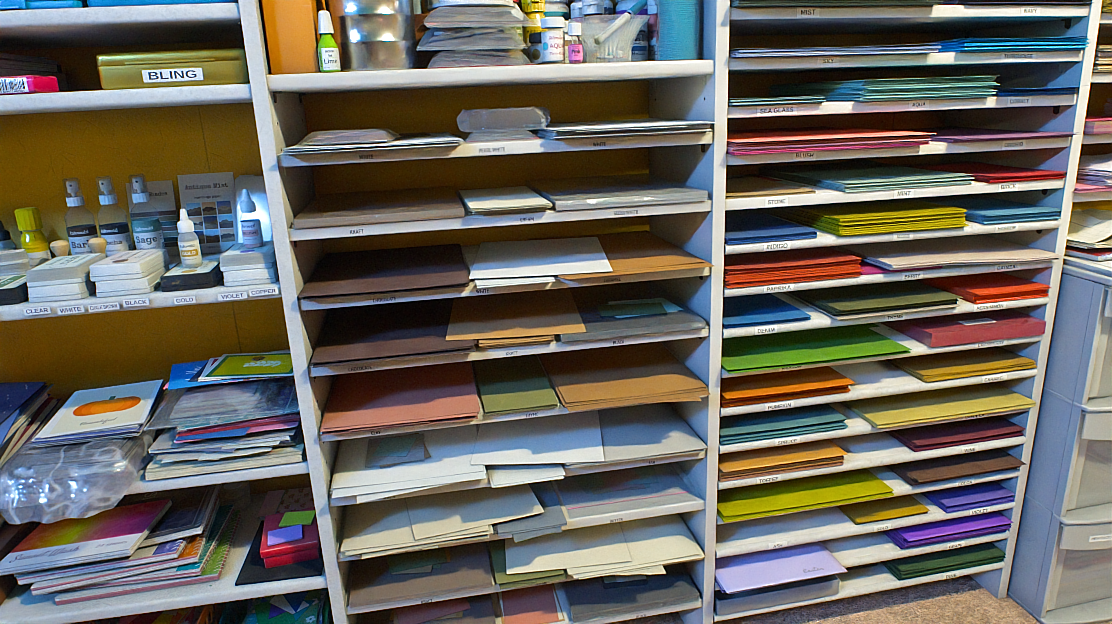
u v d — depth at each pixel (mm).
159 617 1181
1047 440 1231
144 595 1038
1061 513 1214
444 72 903
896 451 1214
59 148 1097
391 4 893
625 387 1097
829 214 1095
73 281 897
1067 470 1194
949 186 1084
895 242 1230
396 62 913
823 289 1201
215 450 983
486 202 999
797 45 1275
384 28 895
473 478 1040
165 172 1136
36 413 1094
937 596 1358
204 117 1125
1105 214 1241
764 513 1160
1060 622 1264
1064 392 1188
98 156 1111
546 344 1030
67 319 1167
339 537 1096
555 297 1212
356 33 890
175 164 1135
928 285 1251
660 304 1145
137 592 1042
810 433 1155
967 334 1150
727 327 1075
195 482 987
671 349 1253
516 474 1070
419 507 1148
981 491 1290
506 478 1059
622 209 996
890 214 1078
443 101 1187
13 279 935
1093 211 1260
